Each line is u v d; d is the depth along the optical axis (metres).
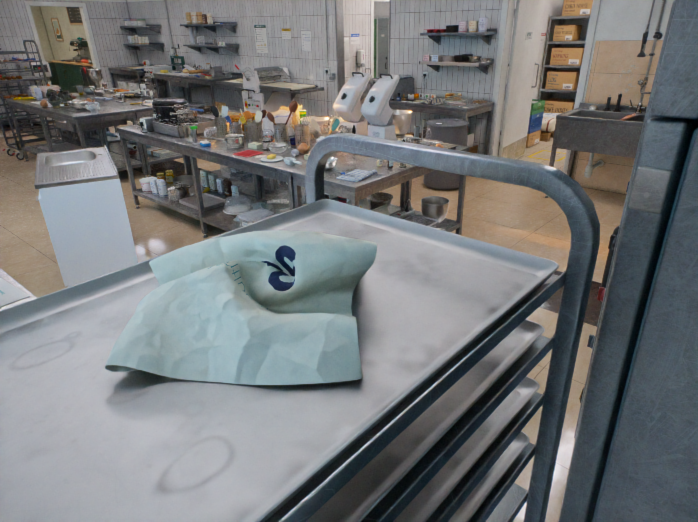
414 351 0.483
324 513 0.431
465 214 5.156
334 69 7.783
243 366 0.447
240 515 0.328
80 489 0.350
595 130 5.019
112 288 0.607
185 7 9.744
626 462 0.710
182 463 0.367
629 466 0.709
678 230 0.572
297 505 0.319
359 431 0.369
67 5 10.262
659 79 0.539
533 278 0.613
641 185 0.579
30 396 0.438
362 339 0.503
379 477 0.463
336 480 0.343
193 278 0.509
